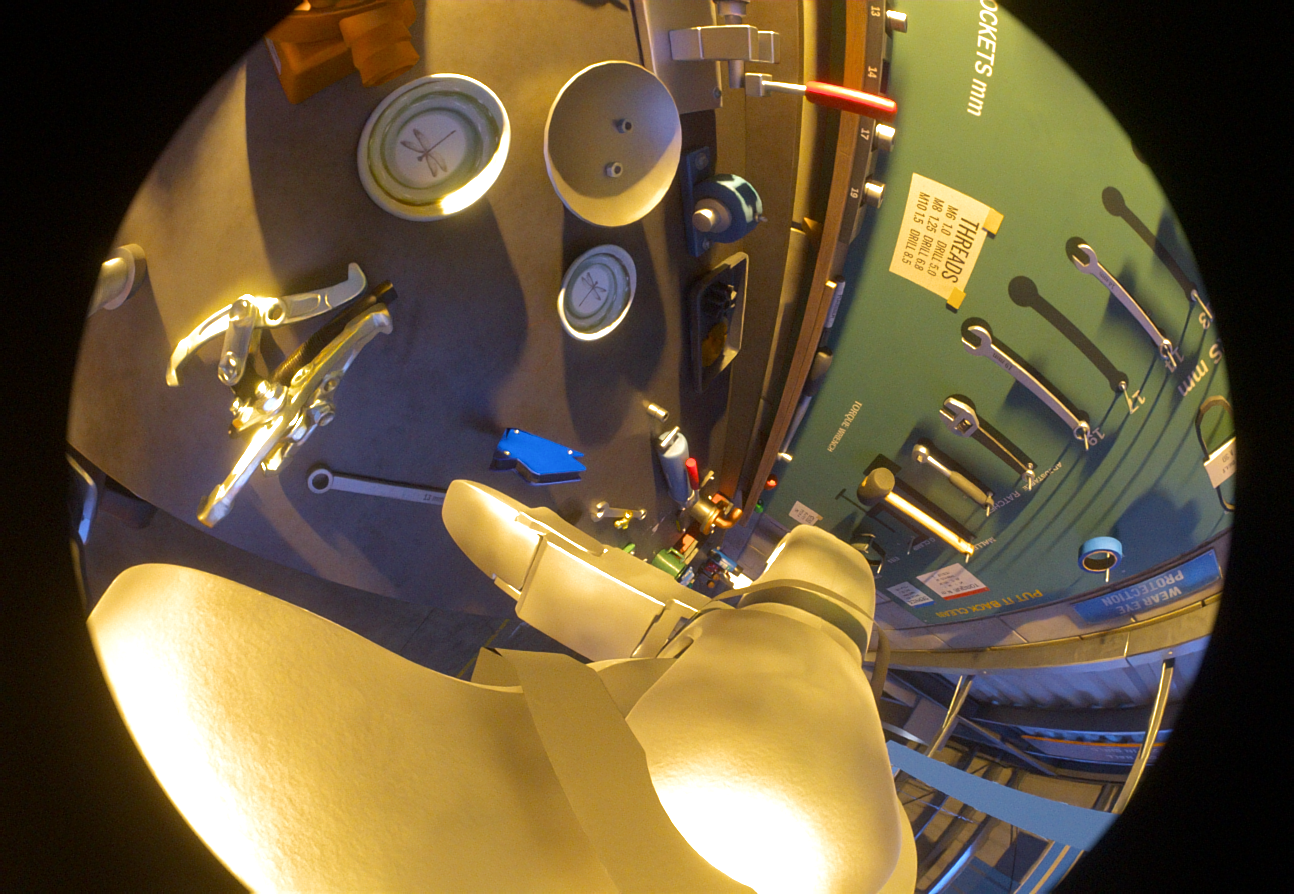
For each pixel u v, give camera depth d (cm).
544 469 28.9
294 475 16.4
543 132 16.6
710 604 9.4
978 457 44.0
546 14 8.3
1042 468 33.2
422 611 163.4
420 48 6.2
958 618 79.7
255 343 9.6
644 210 25.3
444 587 37.1
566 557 8.6
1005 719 114.5
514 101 13.3
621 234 29.2
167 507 6.9
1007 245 19.9
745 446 97.3
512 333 27.1
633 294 32.8
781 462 94.2
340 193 10.0
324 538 20.5
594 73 12.9
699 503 110.2
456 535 10.3
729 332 60.9
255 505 13.9
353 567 24.2
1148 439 12.4
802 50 16.3
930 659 113.1
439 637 188.4
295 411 9.6
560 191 18.5
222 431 10.2
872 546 84.1
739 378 75.8
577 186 20.6
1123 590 22.3
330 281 12.8
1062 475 30.0
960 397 40.3
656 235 32.8
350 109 6.6
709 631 5.3
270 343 11.3
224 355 7.6
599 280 30.1
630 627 8.4
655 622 8.8
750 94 17.3
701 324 51.5
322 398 14.7
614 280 31.4
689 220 33.6
